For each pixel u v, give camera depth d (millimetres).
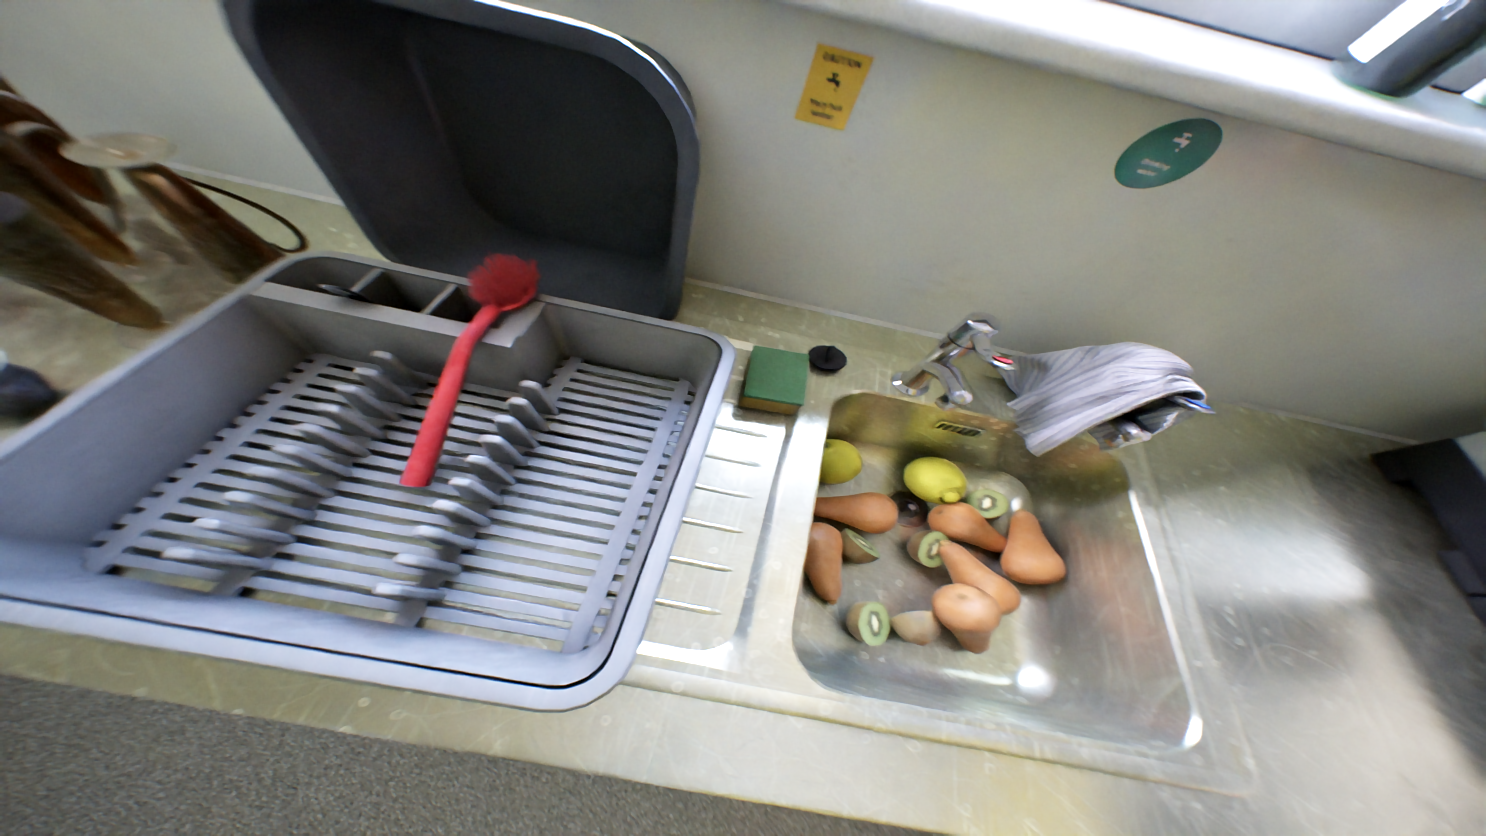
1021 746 357
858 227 492
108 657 305
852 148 415
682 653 361
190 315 461
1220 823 351
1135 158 381
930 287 553
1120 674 461
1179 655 423
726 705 345
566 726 322
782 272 573
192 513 351
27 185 382
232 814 851
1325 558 515
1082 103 352
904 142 402
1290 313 496
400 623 331
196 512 352
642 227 532
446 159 487
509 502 396
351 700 312
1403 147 315
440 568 330
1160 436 587
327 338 428
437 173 485
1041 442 516
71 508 316
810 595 555
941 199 445
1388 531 555
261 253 481
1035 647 551
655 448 449
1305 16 356
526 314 423
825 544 528
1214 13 363
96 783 847
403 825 878
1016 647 556
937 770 342
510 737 314
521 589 357
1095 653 491
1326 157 357
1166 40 316
